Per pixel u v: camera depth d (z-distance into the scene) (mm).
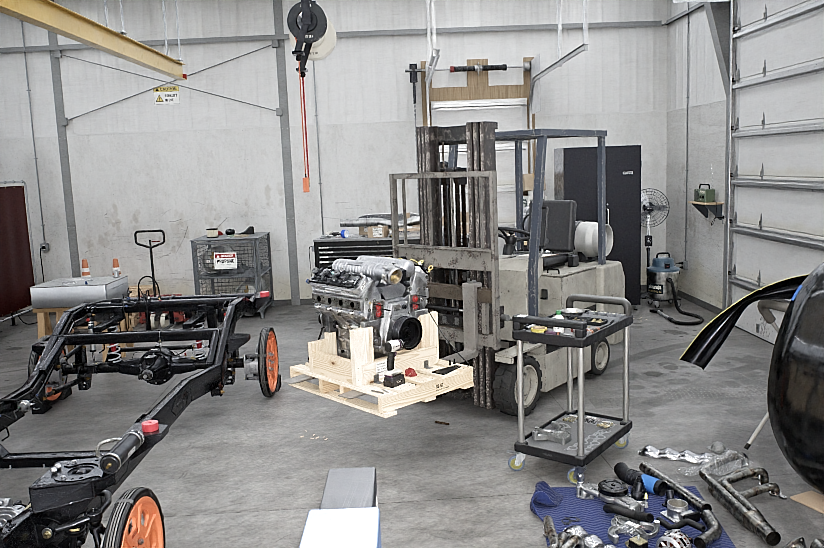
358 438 5049
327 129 9801
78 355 6045
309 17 5958
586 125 9834
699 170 8822
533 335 4185
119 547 2748
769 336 7093
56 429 5448
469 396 5480
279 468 4588
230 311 5829
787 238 6572
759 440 4707
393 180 5414
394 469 4507
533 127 9796
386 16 9601
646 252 10095
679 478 4207
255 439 5103
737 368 6312
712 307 8601
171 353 6057
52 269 10030
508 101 9683
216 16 9574
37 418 5716
